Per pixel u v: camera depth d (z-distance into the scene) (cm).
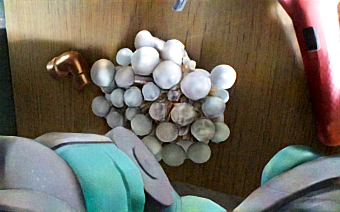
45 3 36.0
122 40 31.9
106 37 32.9
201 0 26.6
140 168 6.8
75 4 33.8
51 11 35.9
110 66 25.8
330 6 18.8
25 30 39.0
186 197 7.8
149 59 23.6
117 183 5.2
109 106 27.1
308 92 23.6
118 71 25.7
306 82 23.5
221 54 27.0
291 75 24.1
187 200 7.6
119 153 6.2
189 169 32.0
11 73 42.8
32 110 42.6
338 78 19.8
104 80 26.1
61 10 35.0
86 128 38.1
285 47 23.8
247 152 28.2
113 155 5.9
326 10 18.9
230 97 27.7
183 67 27.7
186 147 25.4
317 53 19.9
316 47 19.5
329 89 20.2
